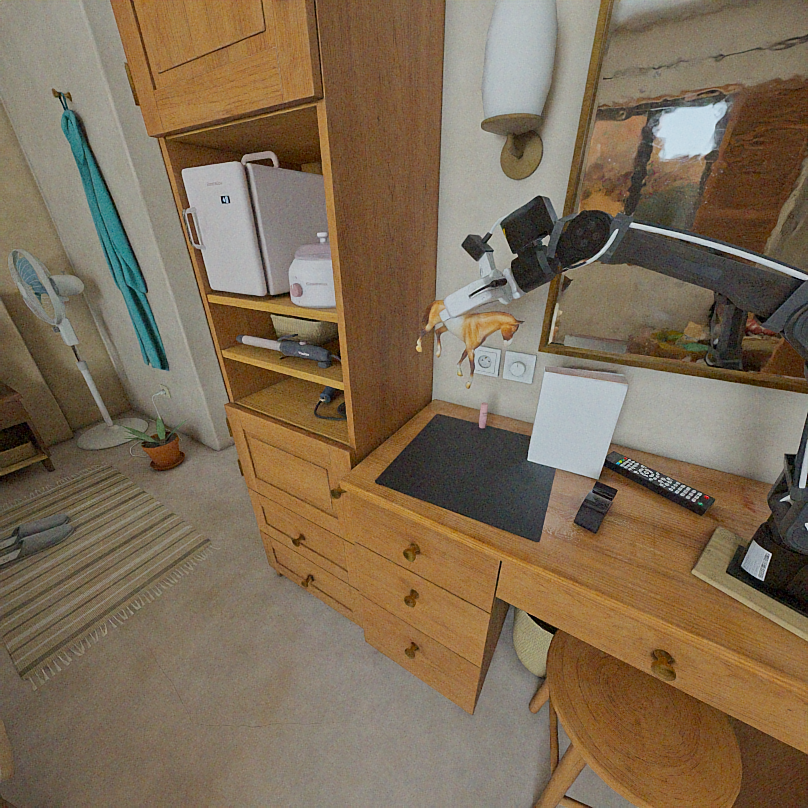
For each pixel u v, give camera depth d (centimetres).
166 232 164.2
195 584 135.7
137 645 115.9
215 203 73.7
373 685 105.5
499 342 93.8
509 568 62.3
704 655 49.2
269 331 106.7
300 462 92.1
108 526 161.6
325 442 82.9
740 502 69.4
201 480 191.5
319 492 93.1
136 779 87.7
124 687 105.3
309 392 107.3
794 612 48.6
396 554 79.2
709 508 68.0
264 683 106.1
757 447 73.5
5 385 186.5
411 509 68.1
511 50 56.5
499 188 79.2
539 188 75.3
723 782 55.9
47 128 170.0
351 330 69.3
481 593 69.1
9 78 169.9
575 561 57.4
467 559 67.3
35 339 212.8
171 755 91.7
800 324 38.2
